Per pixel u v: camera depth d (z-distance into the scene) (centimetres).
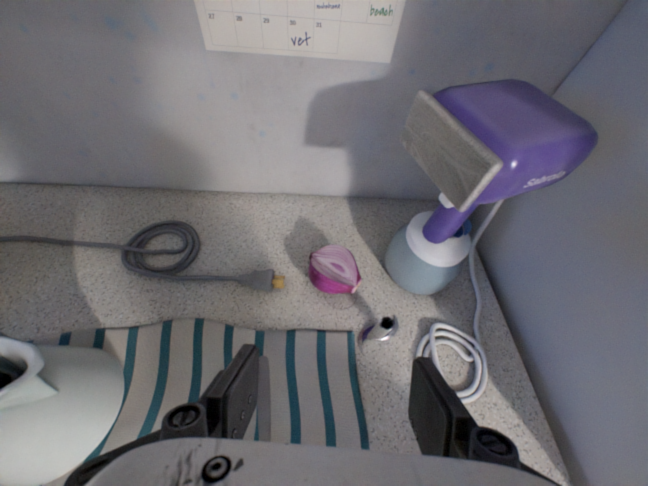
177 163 44.1
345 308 38.9
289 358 34.4
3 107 35.5
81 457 26.6
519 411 33.6
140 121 37.8
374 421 31.5
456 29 30.0
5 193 44.4
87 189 46.5
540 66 33.5
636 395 26.7
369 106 37.1
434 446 9.5
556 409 34.8
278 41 30.3
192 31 29.4
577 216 32.8
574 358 32.7
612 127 29.3
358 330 37.3
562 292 34.4
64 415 24.0
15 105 35.4
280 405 31.5
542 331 37.0
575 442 32.4
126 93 34.6
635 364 26.8
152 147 41.4
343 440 30.1
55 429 23.5
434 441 9.5
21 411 20.7
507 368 36.4
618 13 29.0
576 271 32.7
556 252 35.3
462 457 8.1
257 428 30.0
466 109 20.1
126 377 31.6
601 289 30.0
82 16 28.0
